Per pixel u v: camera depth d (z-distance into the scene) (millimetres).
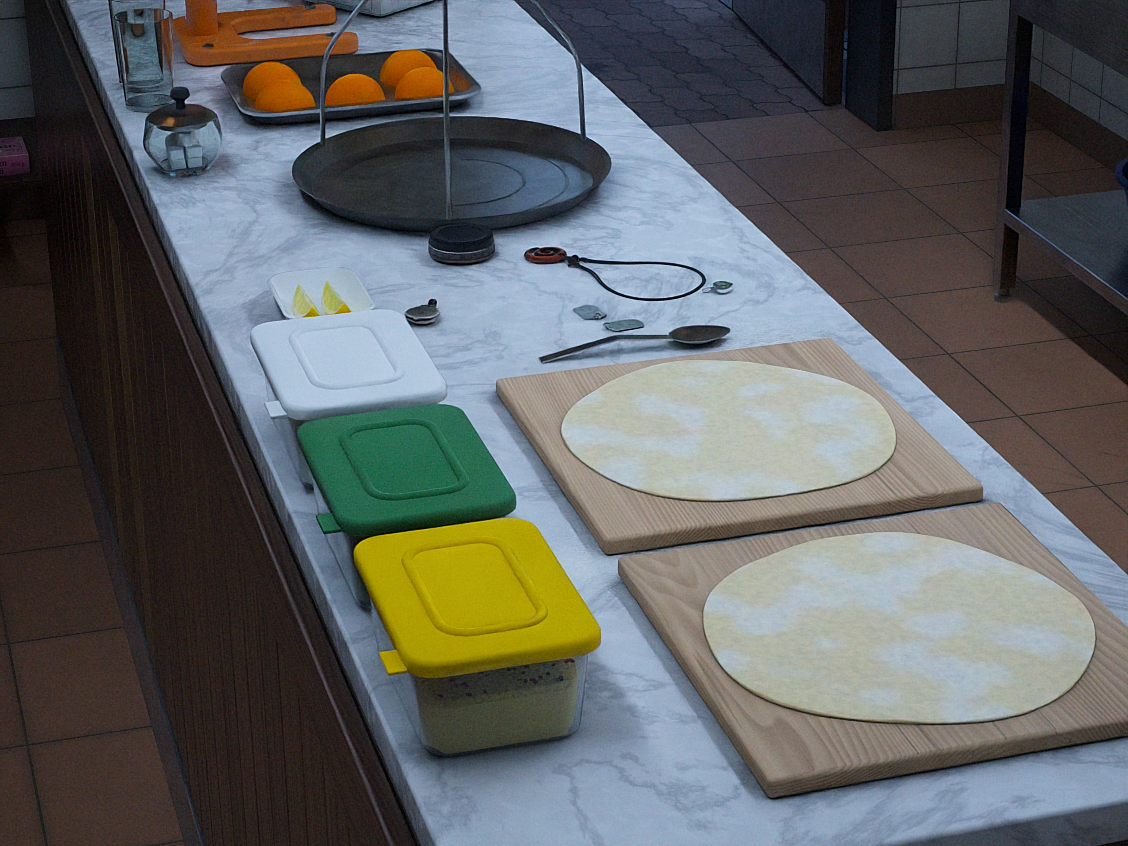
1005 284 4949
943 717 1737
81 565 3981
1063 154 5810
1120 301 4467
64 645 3746
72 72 3406
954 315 4911
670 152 2929
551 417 2209
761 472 2096
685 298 2508
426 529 1859
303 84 3179
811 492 2068
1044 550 1970
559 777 1706
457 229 2628
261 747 2363
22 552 4023
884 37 5879
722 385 2261
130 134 3011
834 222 5401
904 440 2159
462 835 1643
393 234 2685
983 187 5602
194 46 3278
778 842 1633
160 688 3357
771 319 2456
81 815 3328
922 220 5408
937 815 1659
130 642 3711
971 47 5955
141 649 3531
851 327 2435
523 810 1670
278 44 3285
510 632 1716
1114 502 4154
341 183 2826
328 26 3442
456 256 2591
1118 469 4269
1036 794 1681
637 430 2175
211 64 3267
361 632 1892
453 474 1944
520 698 1723
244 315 2477
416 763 1724
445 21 2652
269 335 2205
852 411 2208
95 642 3754
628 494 2067
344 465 1960
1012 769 1710
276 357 2159
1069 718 1739
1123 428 4421
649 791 1689
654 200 2777
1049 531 2035
